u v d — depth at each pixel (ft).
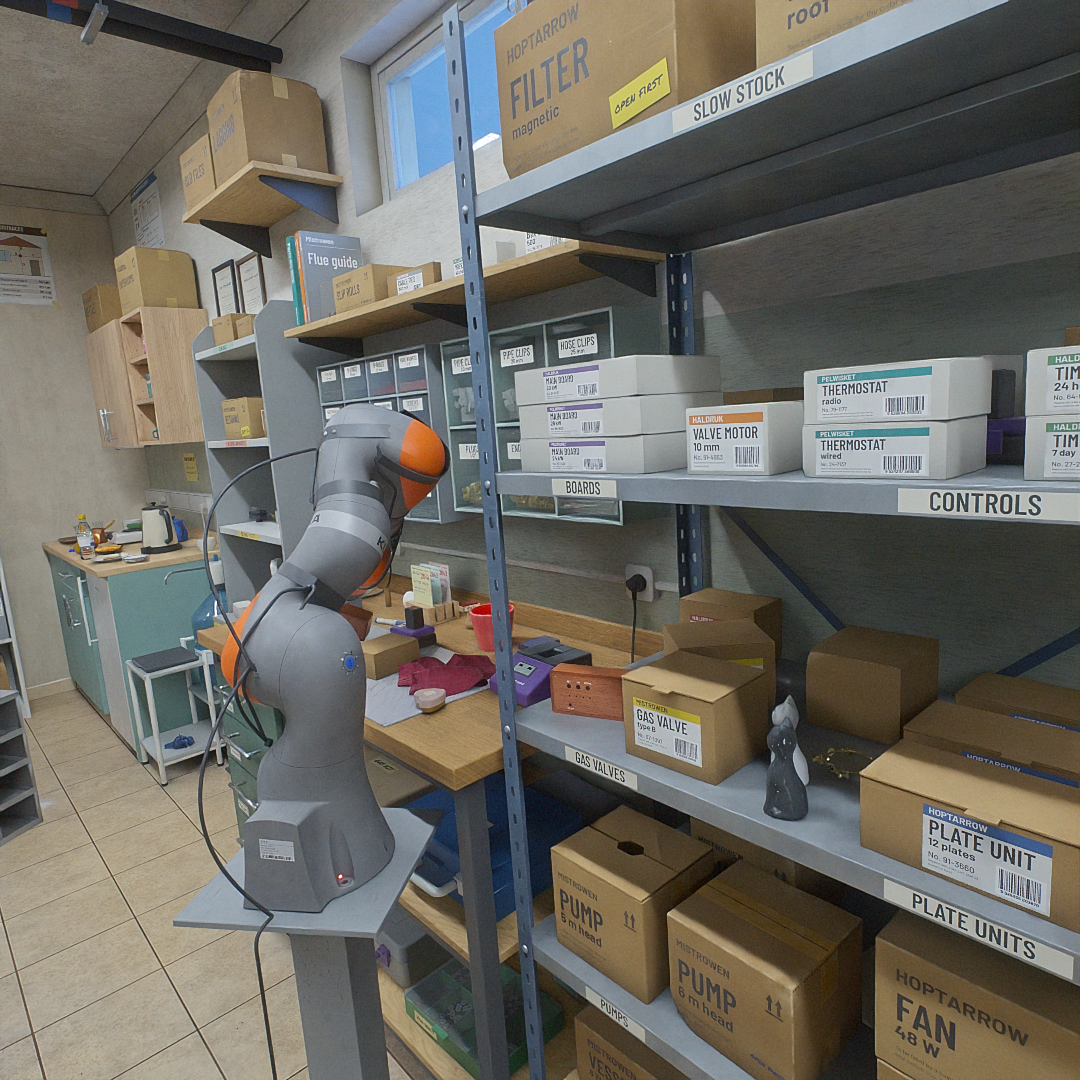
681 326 4.680
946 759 2.591
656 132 2.627
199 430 11.084
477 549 6.855
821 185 3.622
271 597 3.851
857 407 2.345
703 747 3.071
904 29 1.991
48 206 13.460
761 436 2.651
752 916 3.350
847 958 3.221
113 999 6.260
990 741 2.700
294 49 7.887
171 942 6.920
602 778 6.060
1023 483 2.008
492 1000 4.234
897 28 2.004
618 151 2.765
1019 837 2.186
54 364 13.733
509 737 3.966
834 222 3.941
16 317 13.293
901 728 3.272
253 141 7.062
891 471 2.296
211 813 9.244
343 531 3.971
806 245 4.074
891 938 2.585
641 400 3.014
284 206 8.207
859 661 3.344
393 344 7.364
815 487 2.393
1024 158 3.203
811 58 2.184
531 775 6.356
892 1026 2.604
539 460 3.524
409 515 6.613
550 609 6.134
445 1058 4.961
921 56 2.291
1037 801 2.294
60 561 12.892
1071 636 3.385
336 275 7.177
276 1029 5.827
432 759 4.004
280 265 8.965
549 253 4.416
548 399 3.412
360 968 4.103
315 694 3.591
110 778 10.406
